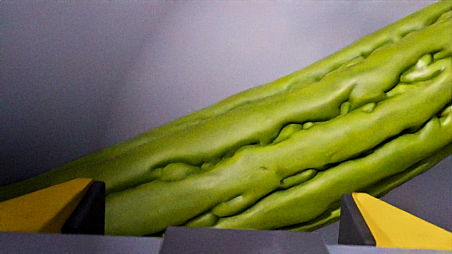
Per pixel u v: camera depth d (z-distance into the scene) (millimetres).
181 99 224
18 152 222
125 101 221
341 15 222
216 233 65
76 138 224
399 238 134
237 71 224
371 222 150
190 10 213
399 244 130
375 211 156
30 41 209
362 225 153
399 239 133
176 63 219
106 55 214
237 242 63
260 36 220
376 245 145
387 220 148
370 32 226
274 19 219
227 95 226
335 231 255
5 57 210
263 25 219
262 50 222
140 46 215
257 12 217
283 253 61
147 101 222
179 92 223
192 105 226
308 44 224
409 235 137
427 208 258
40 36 209
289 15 219
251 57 222
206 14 214
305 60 226
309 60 226
